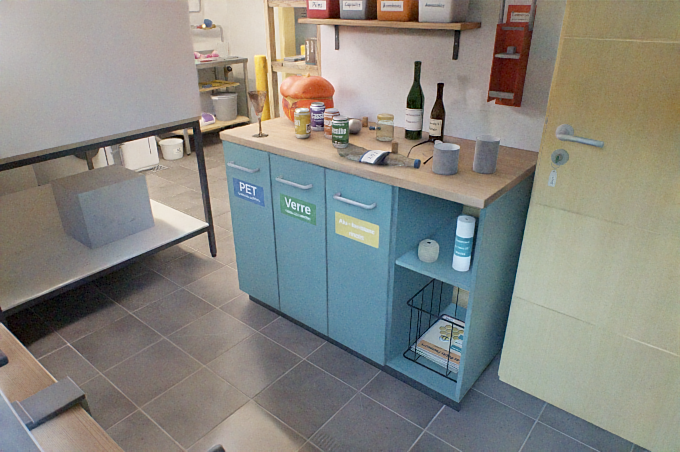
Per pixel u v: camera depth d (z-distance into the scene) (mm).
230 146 2061
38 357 2108
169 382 1970
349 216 1751
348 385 1953
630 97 1331
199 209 3561
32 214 2936
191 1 4909
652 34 1252
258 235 2156
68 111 2024
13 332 2266
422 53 1982
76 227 2555
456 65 1907
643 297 1492
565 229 1574
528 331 1795
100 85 2097
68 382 747
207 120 4942
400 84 2098
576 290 1622
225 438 1720
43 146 1985
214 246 2887
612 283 1538
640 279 1480
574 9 1344
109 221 2554
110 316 2376
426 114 2068
